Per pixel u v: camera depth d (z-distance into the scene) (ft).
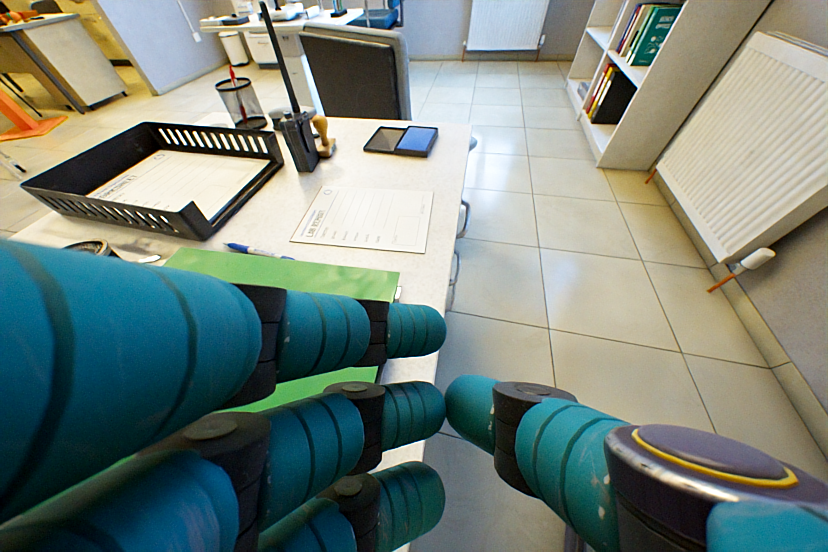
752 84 3.507
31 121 9.069
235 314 0.177
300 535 0.272
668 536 0.167
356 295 1.016
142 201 1.627
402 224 1.408
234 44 12.312
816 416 2.687
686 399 2.969
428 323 0.408
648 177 5.573
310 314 0.266
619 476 0.198
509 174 5.918
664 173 4.813
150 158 1.980
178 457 0.178
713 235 3.723
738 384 3.035
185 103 10.006
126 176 1.830
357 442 0.302
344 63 2.649
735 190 3.519
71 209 1.530
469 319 3.732
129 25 9.515
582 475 0.227
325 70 2.899
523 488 0.311
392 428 0.350
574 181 5.624
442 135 2.035
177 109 9.648
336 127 2.228
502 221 4.965
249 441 0.209
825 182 2.668
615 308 3.718
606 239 4.542
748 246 3.315
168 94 10.796
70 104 9.988
